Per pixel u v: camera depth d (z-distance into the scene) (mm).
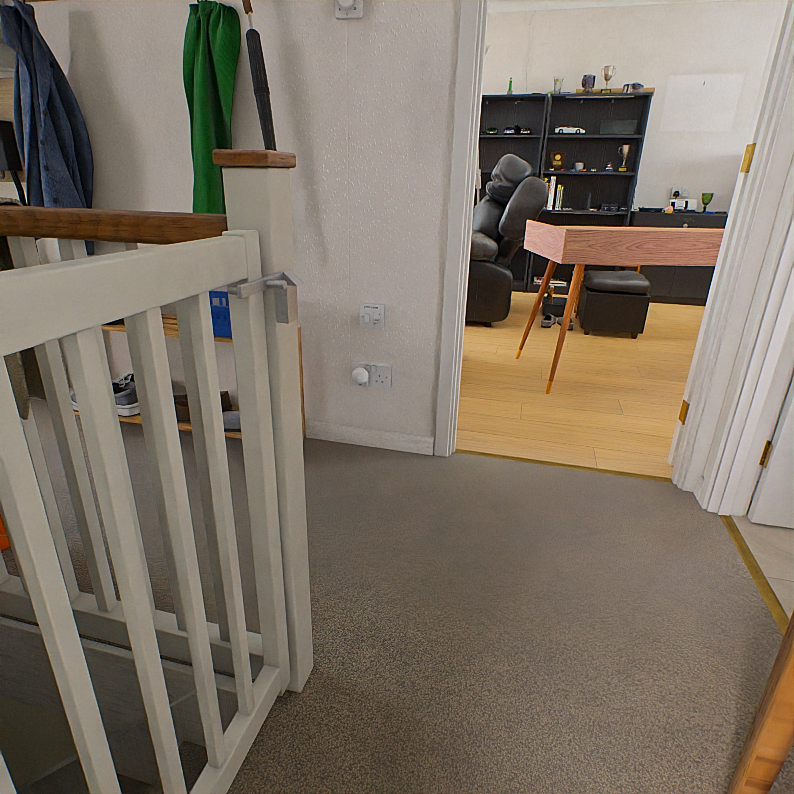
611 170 4620
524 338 3107
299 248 1887
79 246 862
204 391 676
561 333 2595
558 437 2205
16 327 400
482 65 1566
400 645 1201
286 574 969
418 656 1174
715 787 931
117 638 1180
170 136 1857
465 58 1533
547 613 1299
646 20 4357
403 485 1832
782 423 1537
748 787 844
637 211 4734
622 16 4387
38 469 1072
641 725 1035
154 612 1166
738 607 1332
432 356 1907
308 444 2099
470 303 3758
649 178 4755
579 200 4946
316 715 1040
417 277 1817
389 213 1762
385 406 2029
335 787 917
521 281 5230
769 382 1526
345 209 1795
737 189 1631
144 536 1543
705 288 4604
